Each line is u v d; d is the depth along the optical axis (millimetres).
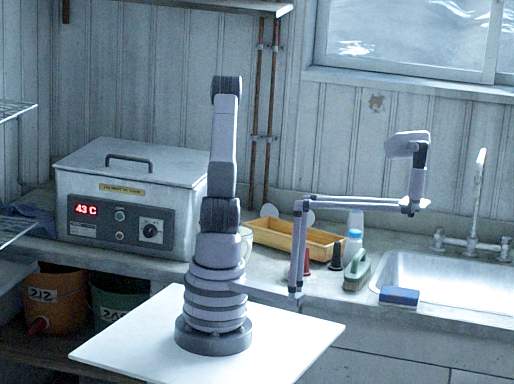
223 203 2678
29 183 3654
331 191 3668
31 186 3652
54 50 3794
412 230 3606
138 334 2820
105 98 3799
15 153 3648
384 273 3328
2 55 3463
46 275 3542
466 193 3541
